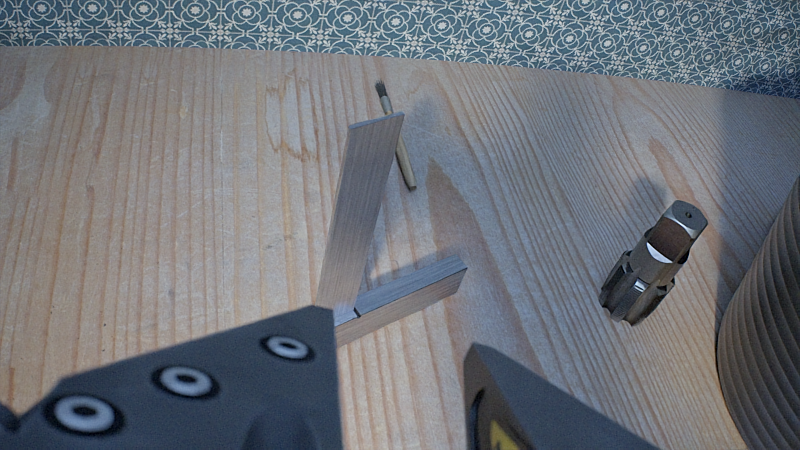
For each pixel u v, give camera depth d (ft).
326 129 2.000
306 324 0.347
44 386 1.286
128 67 2.014
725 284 1.914
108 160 1.739
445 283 1.598
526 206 1.955
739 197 2.224
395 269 1.696
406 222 1.813
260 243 1.662
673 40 2.483
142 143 1.807
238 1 2.050
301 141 1.942
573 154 2.172
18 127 1.749
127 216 1.628
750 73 2.688
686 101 2.578
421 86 2.247
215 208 1.707
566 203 2.001
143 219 1.633
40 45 2.005
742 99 2.712
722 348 1.655
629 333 1.712
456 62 2.392
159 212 1.659
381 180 1.158
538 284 1.761
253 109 1.995
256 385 0.261
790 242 1.367
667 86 2.623
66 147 1.738
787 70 2.709
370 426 1.396
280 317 0.346
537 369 1.579
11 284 1.423
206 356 0.272
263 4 2.076
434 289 1.585
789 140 2.581
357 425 1.391
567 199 2.014
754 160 2.408
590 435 0.306
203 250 1.610
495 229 1.865
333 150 1.944
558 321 1.691
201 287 1.538
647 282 1.613
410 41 2.294
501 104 2.274
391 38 2.270
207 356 0.273
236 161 1.834
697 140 2.403
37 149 1.710
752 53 2.600
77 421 0.192
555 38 2.389
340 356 1.495
